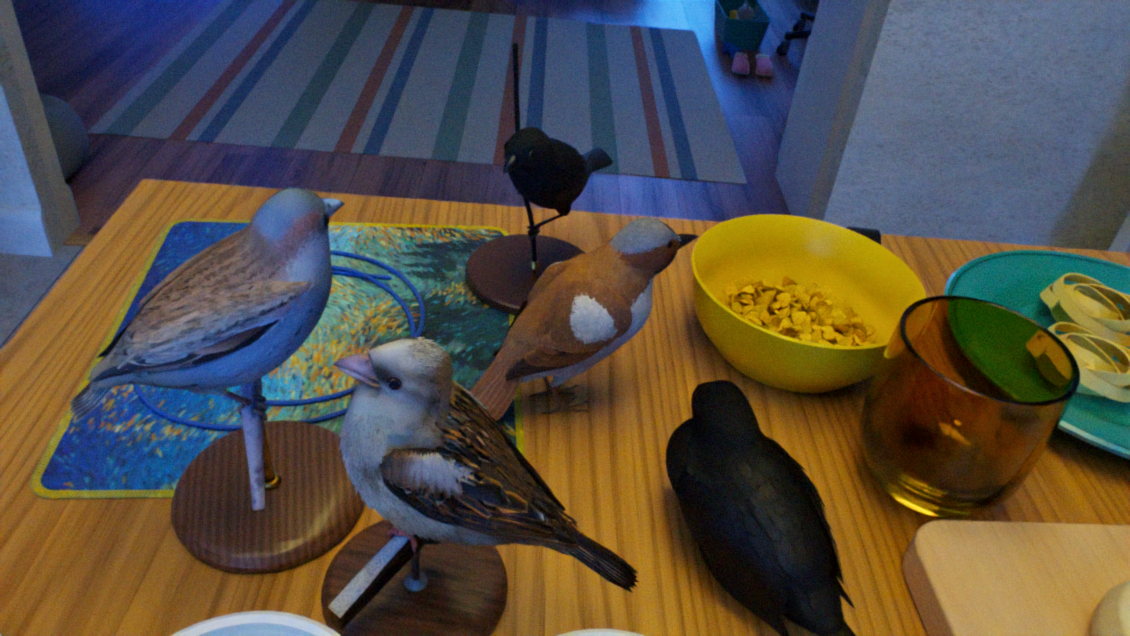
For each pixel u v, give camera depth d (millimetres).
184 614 338
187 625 334
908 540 398
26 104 1890
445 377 280
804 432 450
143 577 349
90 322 472
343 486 383
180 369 300
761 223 529
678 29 3717
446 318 500
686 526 394
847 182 1926
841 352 430
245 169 2444
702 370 484
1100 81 1781
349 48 3229
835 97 2191
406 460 277
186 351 291
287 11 3491
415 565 344
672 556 380
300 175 2443
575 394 459
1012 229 1998
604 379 470
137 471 391
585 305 395
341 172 2477
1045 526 385
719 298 521
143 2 3445
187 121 2644
